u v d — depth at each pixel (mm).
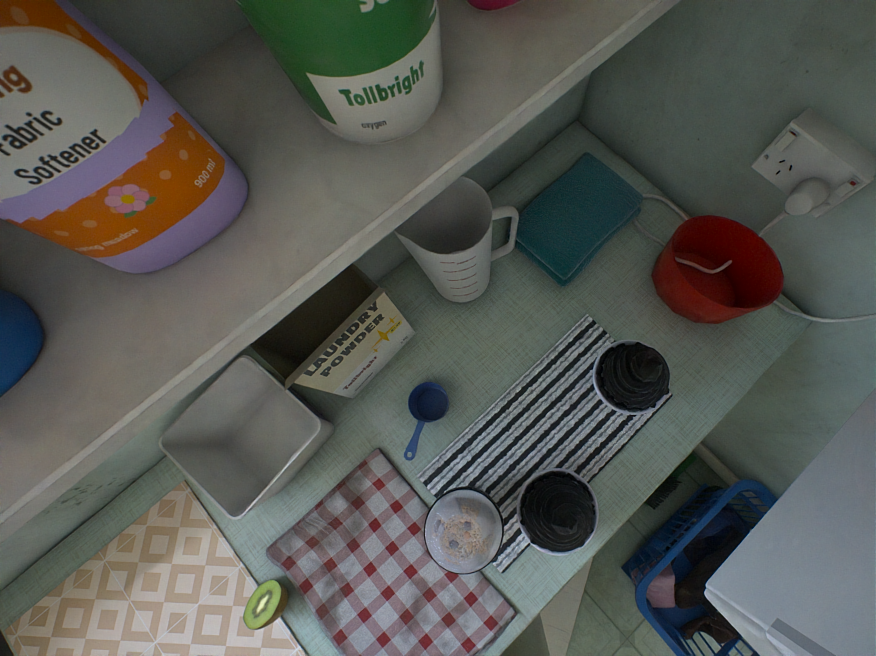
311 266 231
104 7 223
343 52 185
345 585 548
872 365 625
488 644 531
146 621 542
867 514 343
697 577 1237
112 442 216
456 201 537
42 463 207
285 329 476
